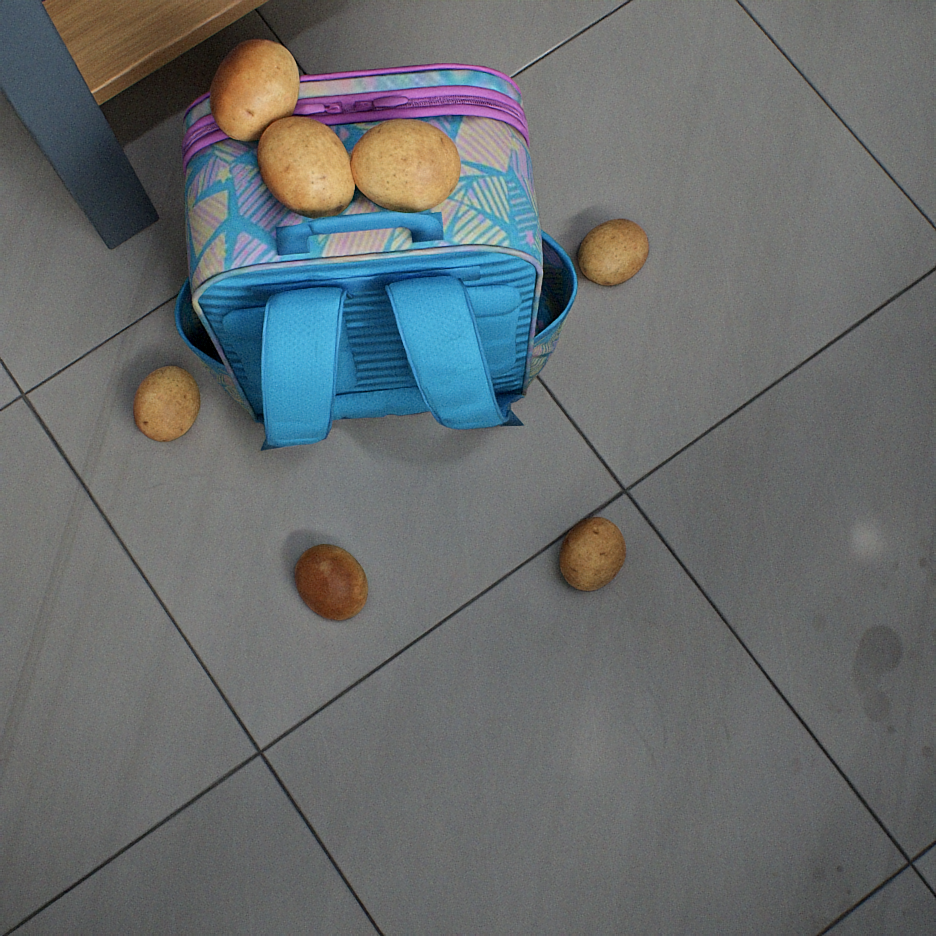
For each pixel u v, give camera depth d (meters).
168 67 1.410
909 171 1.378
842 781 1.225
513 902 1.199
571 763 1.230
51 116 1.102
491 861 1.208
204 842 1.213
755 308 1.341
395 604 1.268
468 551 1.280
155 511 1.290
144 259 1.356
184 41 1.146
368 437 1.308
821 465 1.300
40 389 1.321
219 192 0.948
